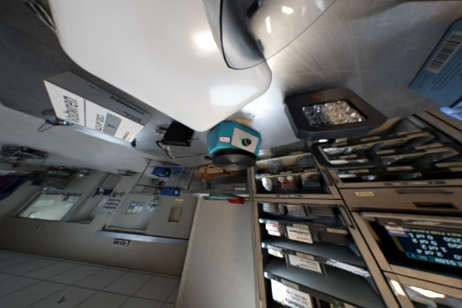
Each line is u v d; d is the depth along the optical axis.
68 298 1.671
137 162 2.876
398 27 0.129
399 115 0.242
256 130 0.319
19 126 1.623
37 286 1.848
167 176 2.636
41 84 0.226
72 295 1.725
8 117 1.438
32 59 0.184
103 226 2.987
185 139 0.268
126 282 2.065
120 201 3.423
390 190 0.661
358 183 0.750
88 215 5.990
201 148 0.446
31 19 0.142
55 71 0.200
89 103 0.209
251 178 1.217
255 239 0.907
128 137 0.317
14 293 1.695
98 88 0.221
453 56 0.132
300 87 0.199
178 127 0.291
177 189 2.350
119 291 1.857
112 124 0.265
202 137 0.371
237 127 0.285
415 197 0.603
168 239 2.642
